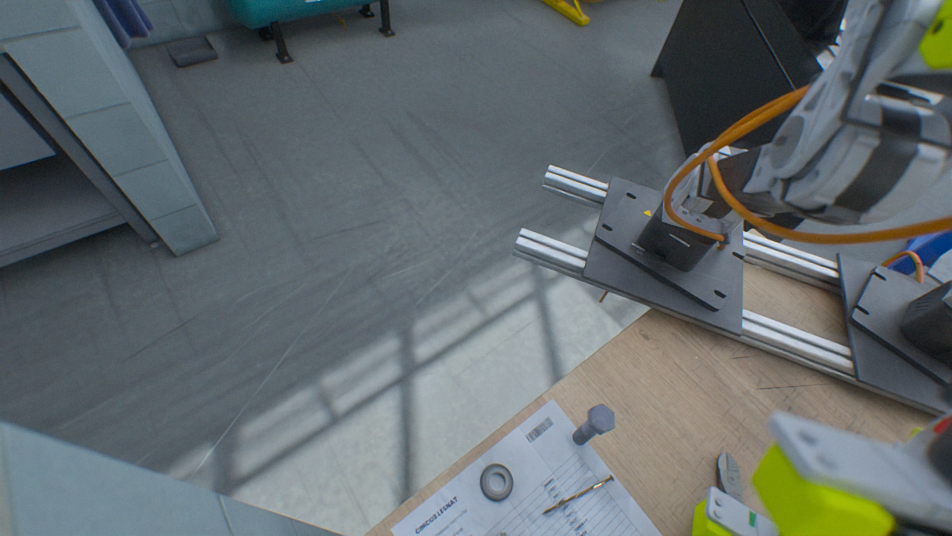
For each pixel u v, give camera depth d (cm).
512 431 46.0
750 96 157.1
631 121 234.9
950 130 25.1
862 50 23.7
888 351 52.6
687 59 215.1
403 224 176.0
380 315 150.9
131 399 126.6
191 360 135.1
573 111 234.8
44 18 93.6
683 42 222.9
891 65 22.2
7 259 132.7
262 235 165.7
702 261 56.9
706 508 35.6
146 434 121.7
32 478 15.7
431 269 164.5
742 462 46.6
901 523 15.0
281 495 116.4
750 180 35.0
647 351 53.3
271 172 185.5
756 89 154.0
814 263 61.4
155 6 220.5
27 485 15.4
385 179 190.0
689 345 54.4
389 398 134.4
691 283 54.5
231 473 118.2
